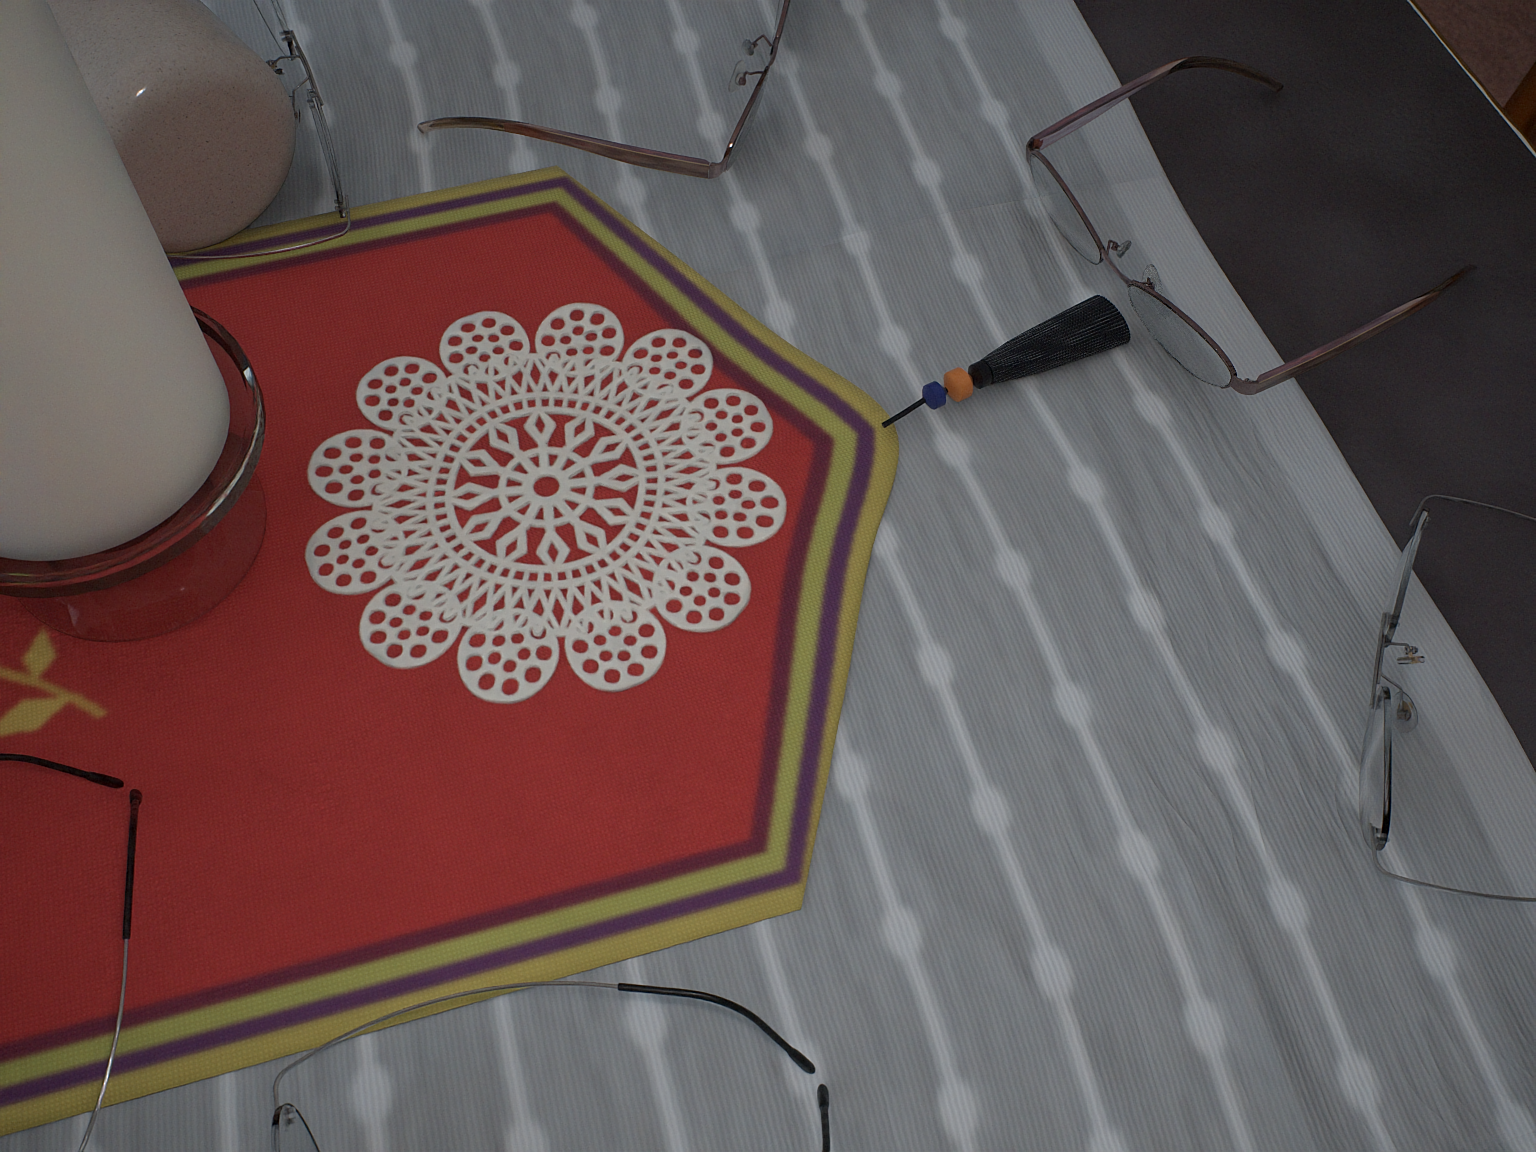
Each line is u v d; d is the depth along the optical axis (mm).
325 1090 396
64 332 354
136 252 370
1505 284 553
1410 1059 406
